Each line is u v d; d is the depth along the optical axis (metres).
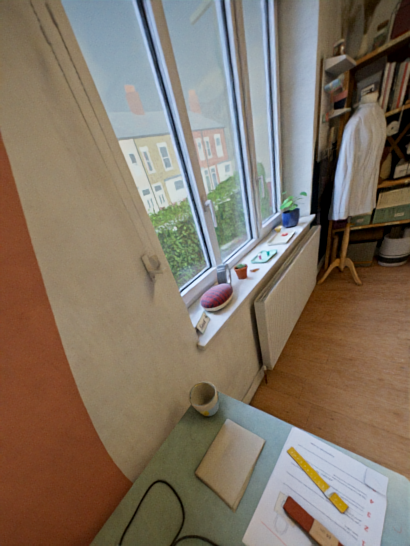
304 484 0.458
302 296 1.782
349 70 1.557
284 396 1.409
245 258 1.446
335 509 0.413
